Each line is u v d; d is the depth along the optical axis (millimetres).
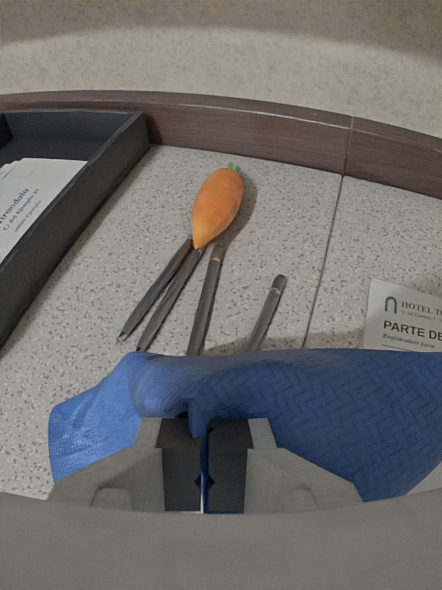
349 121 387
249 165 441
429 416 85
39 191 421
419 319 298
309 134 402
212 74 418
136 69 441
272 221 381
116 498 57
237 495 80
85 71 463
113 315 323
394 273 333
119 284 343
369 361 97
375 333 293
